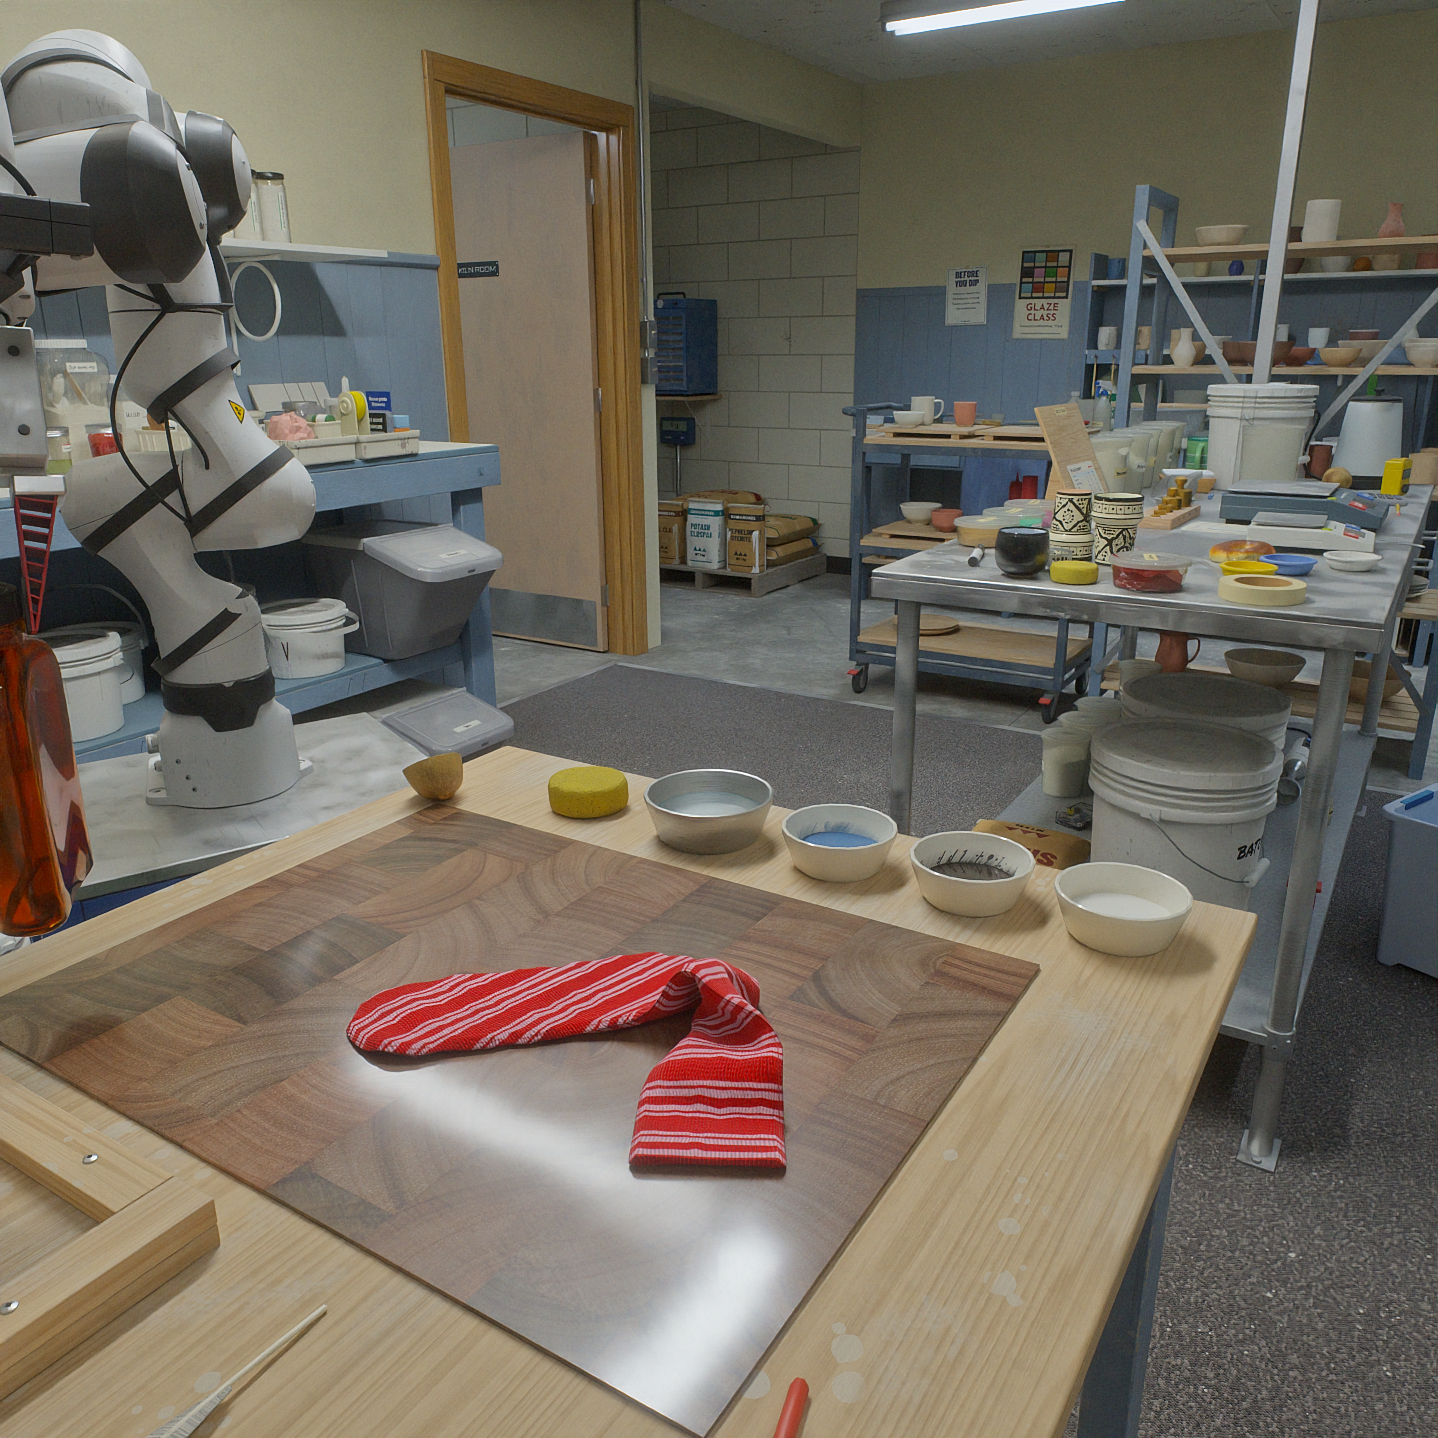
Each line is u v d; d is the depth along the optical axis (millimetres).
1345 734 3190
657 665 4791
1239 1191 1805
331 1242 545
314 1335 494
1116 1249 537
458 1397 464
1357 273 4735
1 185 688
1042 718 3996
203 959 792
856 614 4299
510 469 4975
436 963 784
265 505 1246
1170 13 4635
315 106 3242
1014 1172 587
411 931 827
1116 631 5285
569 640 5050
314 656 2899
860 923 833
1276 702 2247
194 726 1293
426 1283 518
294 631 2853
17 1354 466
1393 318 4934
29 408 674
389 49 3420
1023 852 878
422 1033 688
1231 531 2264
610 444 4703
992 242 5729
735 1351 480
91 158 740
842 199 6075
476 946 806
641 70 4363
